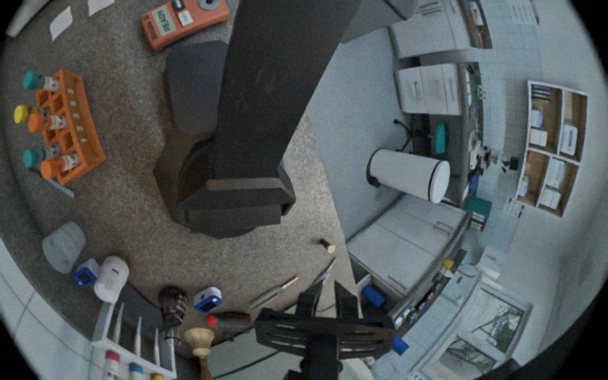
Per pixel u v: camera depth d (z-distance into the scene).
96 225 0.192
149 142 0.218
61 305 0.097
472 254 1.466
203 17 0.179
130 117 0.194
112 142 0.188
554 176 0.597
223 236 0.221
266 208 0.174
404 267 1.280
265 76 0.067
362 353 0.139
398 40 1.393
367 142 1.649
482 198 1.641
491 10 0.605
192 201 0.117
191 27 0.179
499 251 1.185
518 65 0.687
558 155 0.515
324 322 0.145
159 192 0.240
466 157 1.277
